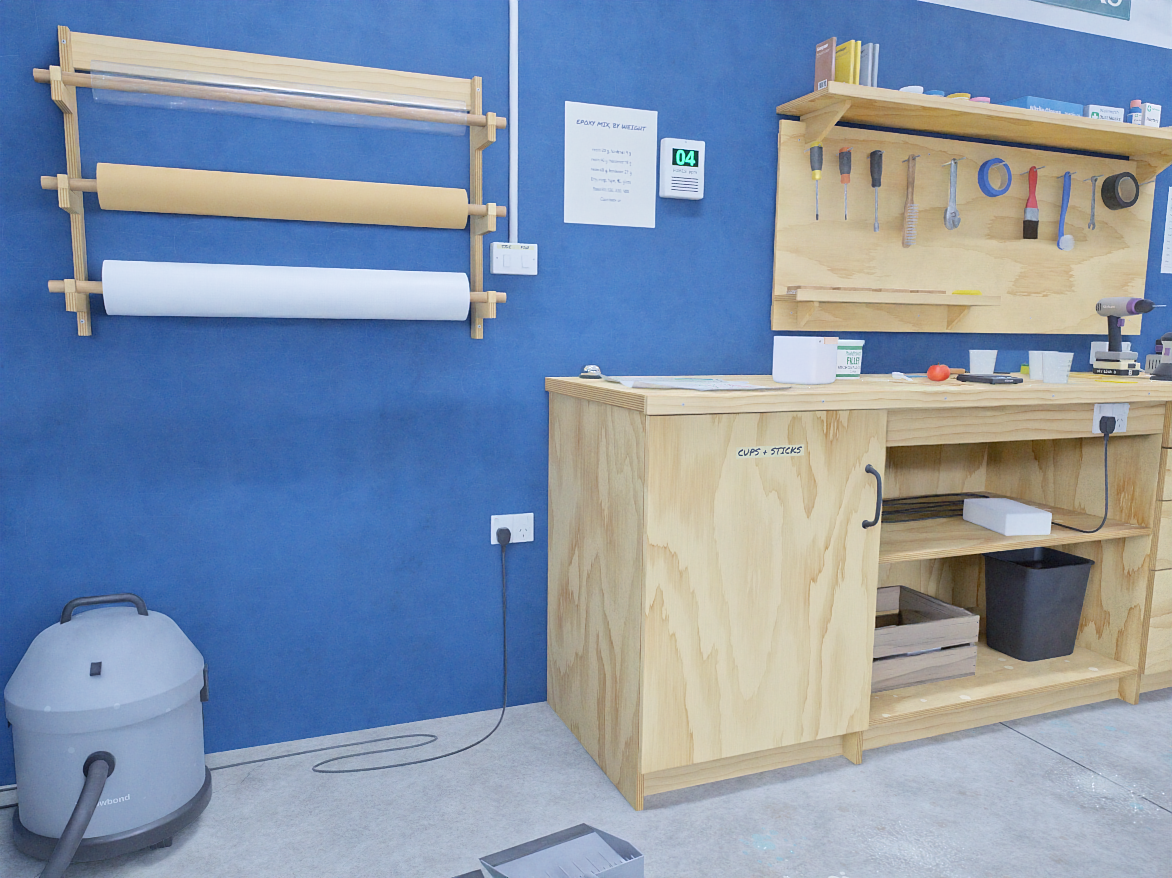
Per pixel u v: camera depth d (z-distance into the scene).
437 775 1.998
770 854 1.713
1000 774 2.035
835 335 2.598
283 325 2.019
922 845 1.750
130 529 1.956
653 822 1.819
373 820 1.813
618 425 1.865
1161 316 3.110
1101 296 2.943
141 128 1.861
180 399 1.959
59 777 1.568
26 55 1.768
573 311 2.280
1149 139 2.685
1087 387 2.152
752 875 1.647
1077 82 2.818
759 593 1.880
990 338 2.825
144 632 1.664
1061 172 2.803
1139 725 2.299
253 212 1.815
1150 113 2.757
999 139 2.712
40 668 1.579
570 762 2.065
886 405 1.926
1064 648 2.481
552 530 2.296
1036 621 2.415
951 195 2.583
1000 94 2.708
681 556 1.795
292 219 1.866
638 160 2.289
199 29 1.876
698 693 1.856
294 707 2.146
